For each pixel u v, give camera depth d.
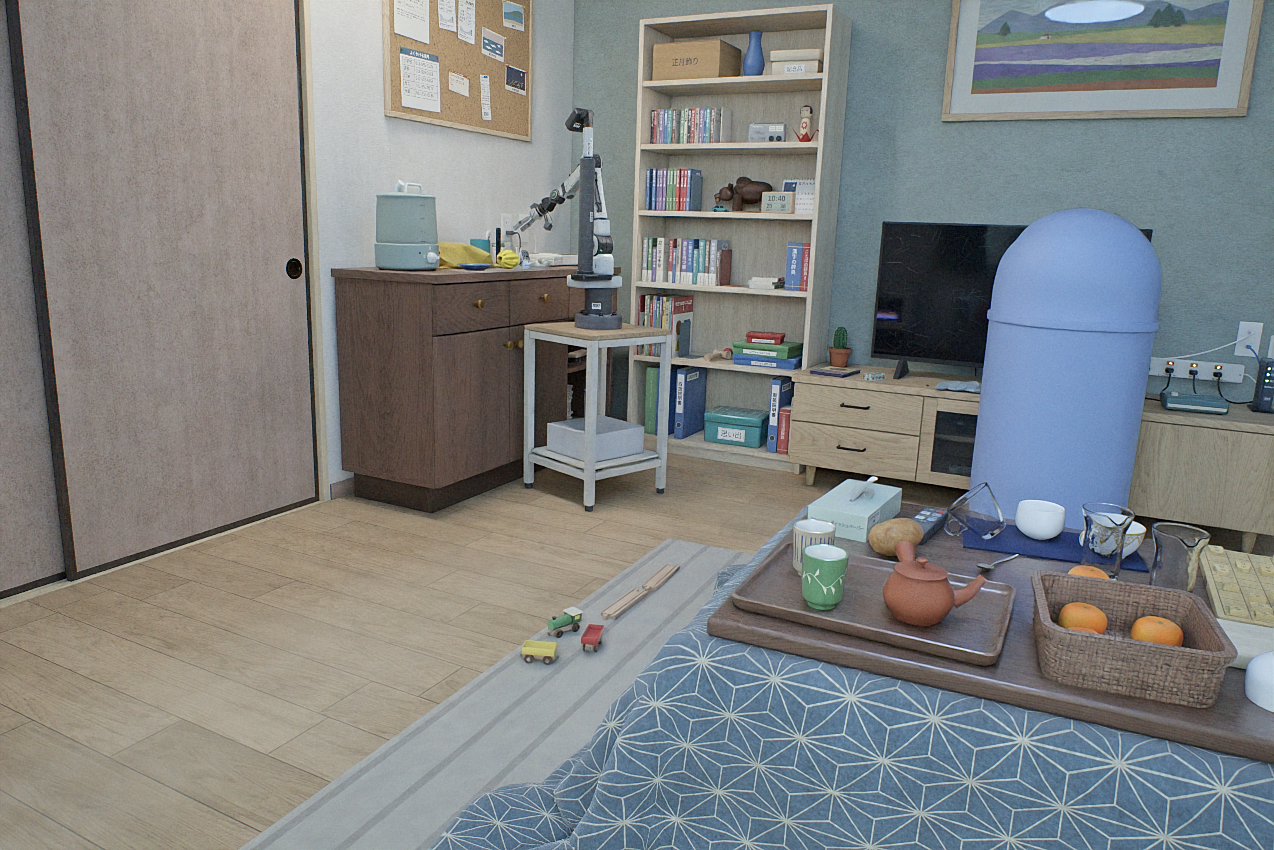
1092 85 3.137
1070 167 3.225
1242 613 1.299
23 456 2.187
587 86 4.066
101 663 1.892
